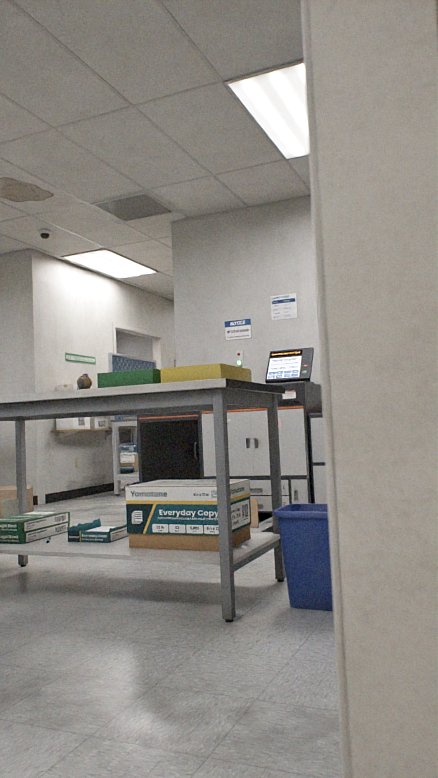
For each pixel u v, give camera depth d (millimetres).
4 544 2927
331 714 1544
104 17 3077
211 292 5908
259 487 4730
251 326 5733
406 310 598
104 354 7940
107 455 7853
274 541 2801
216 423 2362
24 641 2200
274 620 2315
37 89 3687
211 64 3512
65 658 2014
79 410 2624
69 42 3260
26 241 6533
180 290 6041
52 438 6896
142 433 5238
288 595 2648
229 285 5838
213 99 3885
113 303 8211
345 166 627
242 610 2459
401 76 609
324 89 639
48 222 5978
